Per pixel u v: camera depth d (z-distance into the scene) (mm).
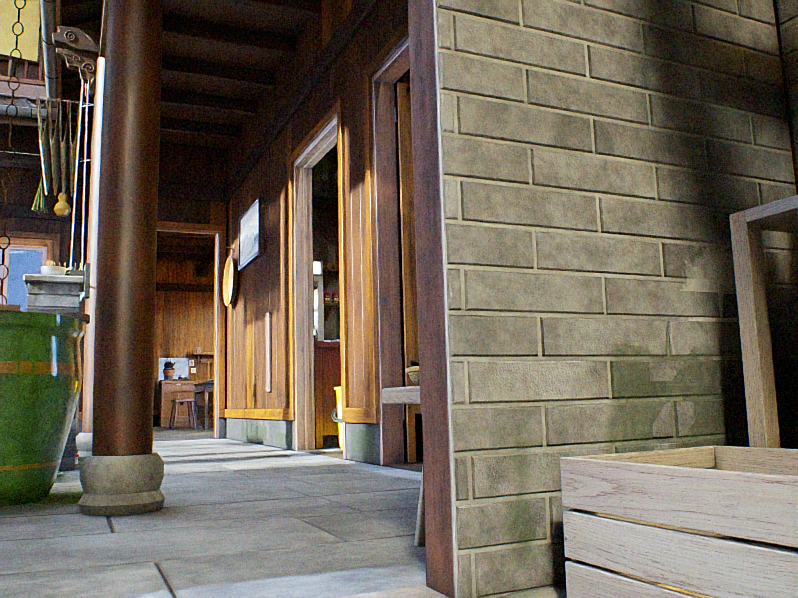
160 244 11972
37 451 2387
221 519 2010
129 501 2122
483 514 1144
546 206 1278
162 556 1510
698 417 1356
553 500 1200
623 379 1295
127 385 2194
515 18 1308
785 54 1606
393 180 3867
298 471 3432
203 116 6777
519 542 1162
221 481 3046
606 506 986
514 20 1307
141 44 2354
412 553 1490
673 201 1410
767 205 1205
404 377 3965
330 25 4624
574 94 1341
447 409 1159
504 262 1225
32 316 2360
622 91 1392
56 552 1564
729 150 1494
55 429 2446
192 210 7410
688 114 1459
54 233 8015
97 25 5253
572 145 1321
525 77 1304
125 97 2311
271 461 4087
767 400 1205
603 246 1318
